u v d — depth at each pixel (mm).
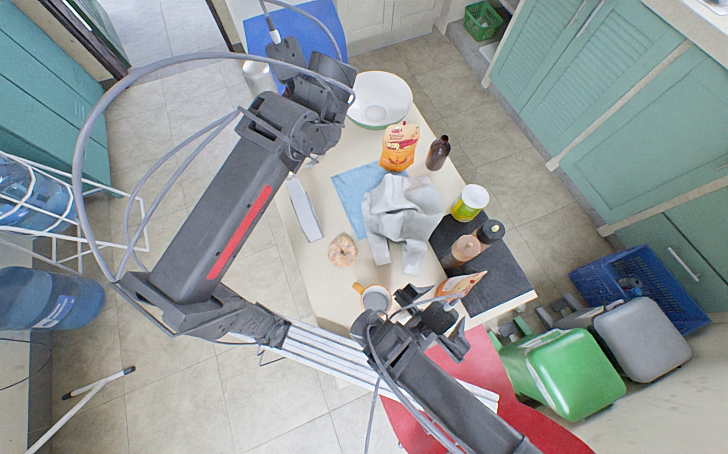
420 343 453
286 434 1247
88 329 1421
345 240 776
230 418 1272
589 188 1518
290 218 832
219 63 2124
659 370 978
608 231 1525
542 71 1523
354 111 944
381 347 368
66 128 1440
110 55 1929
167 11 2363
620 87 1213
